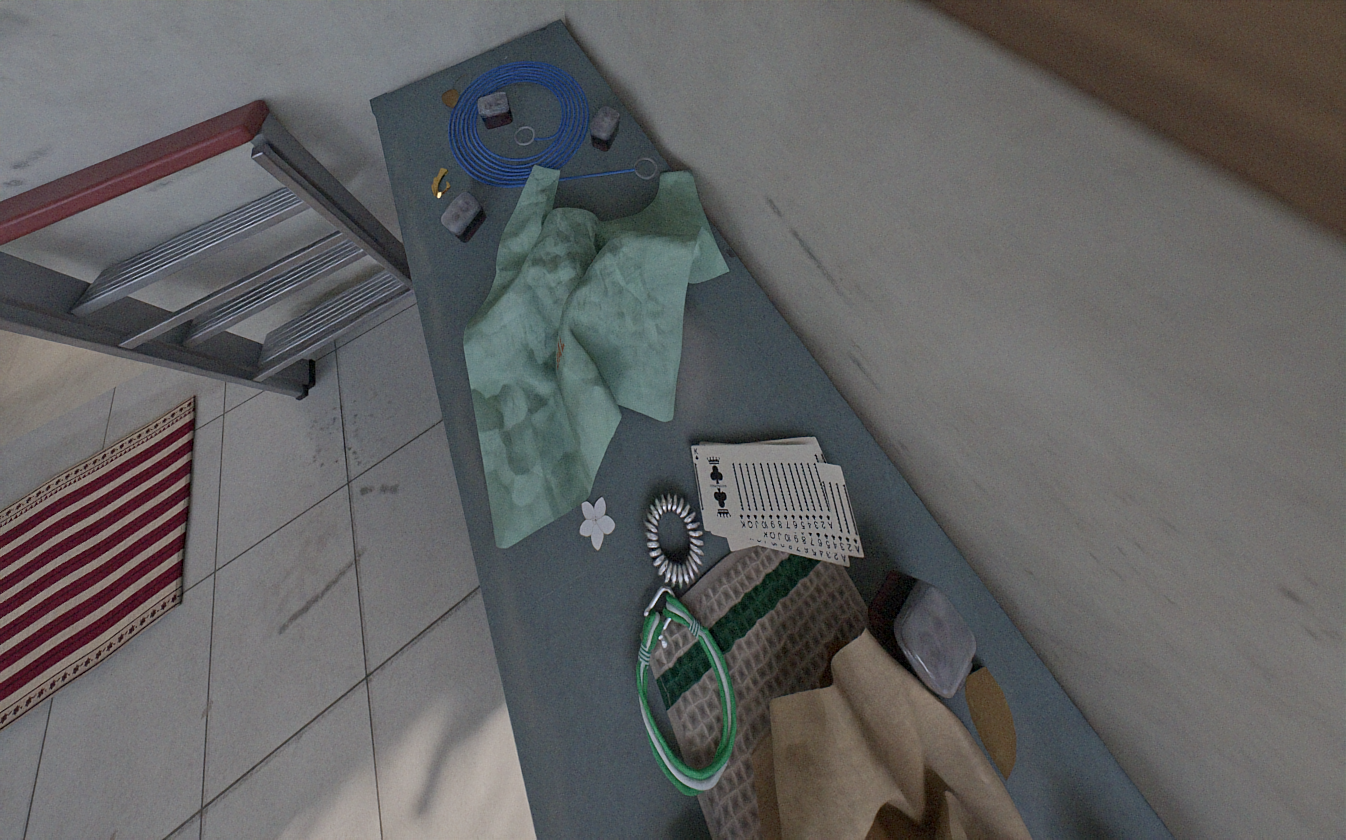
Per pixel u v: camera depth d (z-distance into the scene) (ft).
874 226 1.067
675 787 0.959
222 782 2.452
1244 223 0.515
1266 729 0.714
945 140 0.813
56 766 2.527
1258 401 0.566
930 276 0.972
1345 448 0.514
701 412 1.390
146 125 1.932
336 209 2.493
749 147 1.444
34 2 1.446
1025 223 0.742
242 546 3.081
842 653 0.993
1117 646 0.913
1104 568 0.867
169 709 2.633
